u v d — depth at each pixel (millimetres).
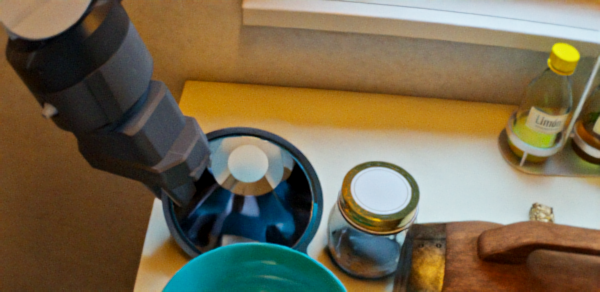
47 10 336
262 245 520
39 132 832
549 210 631
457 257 451
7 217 981
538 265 453
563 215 647
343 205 539
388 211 526
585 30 674
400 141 708
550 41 665
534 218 624
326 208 636
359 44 713
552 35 661
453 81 745
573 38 661
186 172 472
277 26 669
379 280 581
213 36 711
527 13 686
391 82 751
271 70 744
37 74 385
